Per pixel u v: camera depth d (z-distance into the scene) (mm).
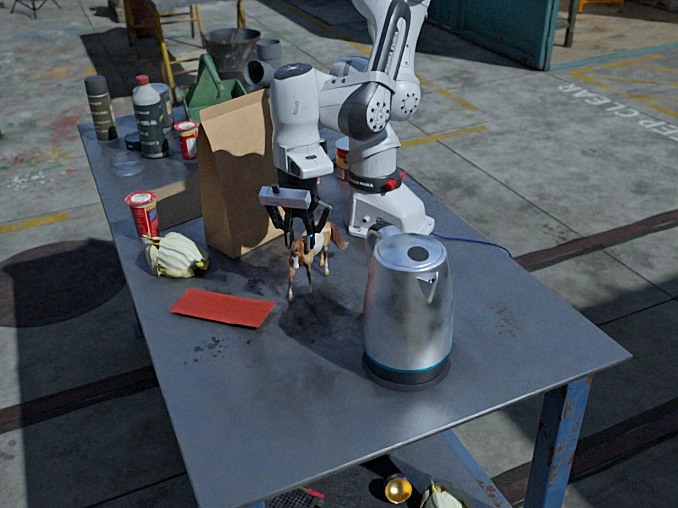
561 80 5151
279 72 1155
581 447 2116
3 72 5682
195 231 1623
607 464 2058
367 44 6145
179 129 1894
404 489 1685
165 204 1733
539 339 1251
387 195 1543
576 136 4222
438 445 1825
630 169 3802
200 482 994
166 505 1973
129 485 2037
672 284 2850
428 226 1595
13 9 7562
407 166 3909
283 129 1177
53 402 2340
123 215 1700
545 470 1391
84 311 2785
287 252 1531
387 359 1118
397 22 1167
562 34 6273
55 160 4105
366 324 1129
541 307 1334
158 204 1736
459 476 1736
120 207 1737
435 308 1069
